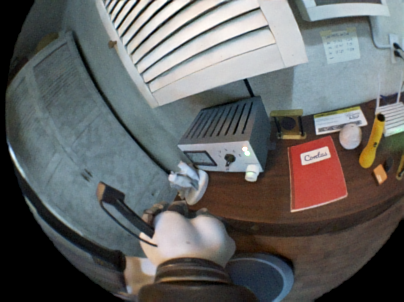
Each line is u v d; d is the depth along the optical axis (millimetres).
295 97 492
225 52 268
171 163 1288
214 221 111
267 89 517
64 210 332
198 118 550
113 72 779
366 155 199
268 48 230
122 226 64
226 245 88
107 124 967
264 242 700
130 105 928
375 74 278
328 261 254
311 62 393
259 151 379
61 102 596
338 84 388
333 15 200
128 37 311
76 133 693
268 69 254
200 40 272
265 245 672
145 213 144
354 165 235
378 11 100
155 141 1113
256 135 377
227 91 585
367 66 286
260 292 203
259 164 375
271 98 534
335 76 378
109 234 594
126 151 1077
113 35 317
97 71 859
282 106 536
